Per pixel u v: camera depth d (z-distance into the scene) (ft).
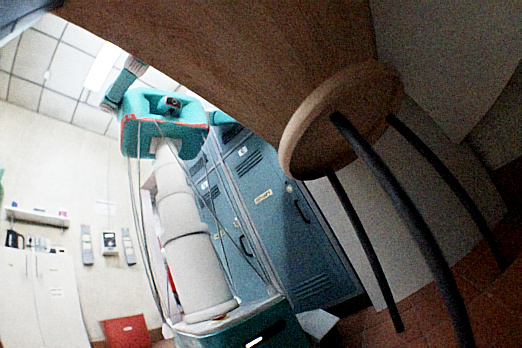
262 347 0.944
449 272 0.417
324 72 1.738
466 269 0.947
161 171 2.181
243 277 2.699
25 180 3.471
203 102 4.173
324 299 2.029
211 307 1.417
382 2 0.988
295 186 2.573
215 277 1.630
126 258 5.711
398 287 1.466
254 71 1.449
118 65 5.779
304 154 1.371
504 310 0.272
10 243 1.926
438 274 0.439
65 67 4.323
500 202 0.969
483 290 0.564
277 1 0.990
